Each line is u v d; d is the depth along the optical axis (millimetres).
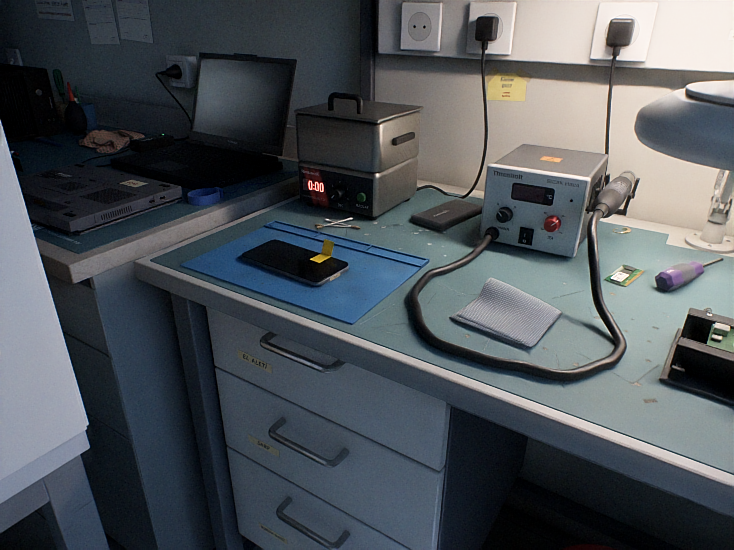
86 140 1464
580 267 782
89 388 1008
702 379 538
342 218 958
